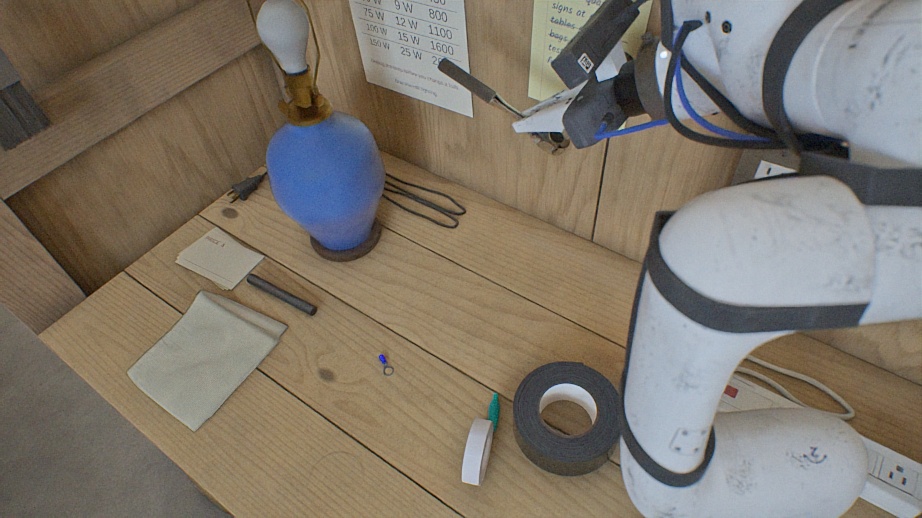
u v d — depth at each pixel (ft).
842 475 1.290
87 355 2.718
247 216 3.270
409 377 2.543
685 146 2.305
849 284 0.893
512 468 2.256
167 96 2.949
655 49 1.647
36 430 5.241
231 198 3.378
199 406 2.487
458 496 2.198
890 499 2.013
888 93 0.878
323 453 2.340
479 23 2.508
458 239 3.059
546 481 2.215
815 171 1.015
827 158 0.981
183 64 2.949
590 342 2.603
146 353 2.688
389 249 3.042
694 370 1.002
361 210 2.691
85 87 2.606
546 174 2.873
